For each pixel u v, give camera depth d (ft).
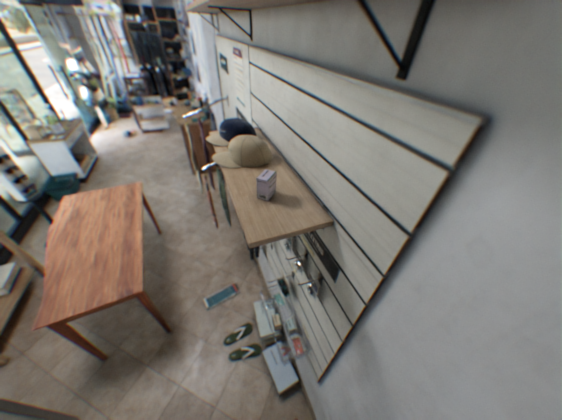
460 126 1.023
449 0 1.010
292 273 4.057
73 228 5.998
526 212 0.915
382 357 2.080
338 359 3.064
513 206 0.950
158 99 16.082
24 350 5.855
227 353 6.035
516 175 0.920
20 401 5.089
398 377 1.920
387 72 1.391
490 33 0.903
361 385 2.590
